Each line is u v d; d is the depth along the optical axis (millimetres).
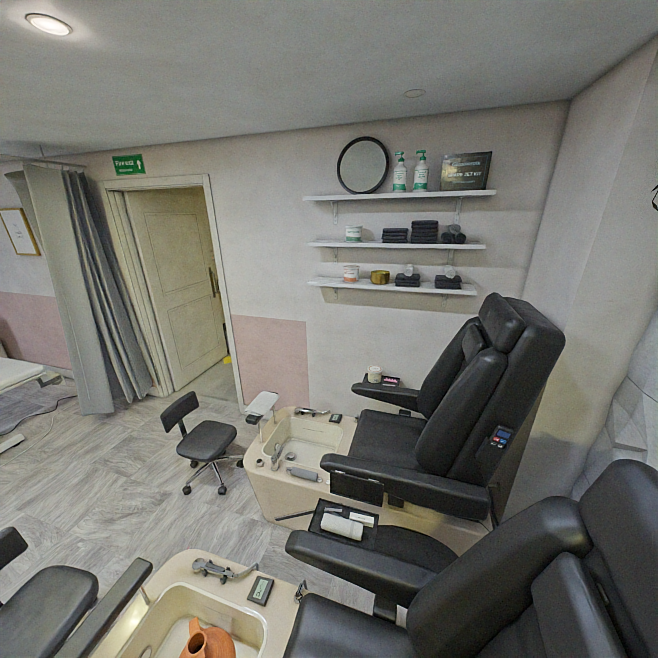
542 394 1319
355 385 2045
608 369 1196
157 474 2203
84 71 1009
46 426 2731
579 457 1373
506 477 1641
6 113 1399
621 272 1063
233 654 1036
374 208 1787
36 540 1766
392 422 1835
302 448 2108
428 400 1715
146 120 1537
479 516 1238
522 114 1422
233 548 1706
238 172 1962
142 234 2625
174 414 2001
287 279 2152
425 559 1539
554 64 1018
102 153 2230
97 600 1485
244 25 779
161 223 2803
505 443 1177
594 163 1104
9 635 1074
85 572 1279
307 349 2333
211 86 1144
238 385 2708
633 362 1148
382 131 1624
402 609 1431
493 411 1176
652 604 352
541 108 1394
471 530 1370
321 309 2159
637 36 860
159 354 2986
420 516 1437
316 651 878
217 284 3843
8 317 3479
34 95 1199
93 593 1211
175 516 1893
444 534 1421
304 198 1699
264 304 2297
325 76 1078
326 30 806
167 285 2946
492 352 1130
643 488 424
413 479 1298
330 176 1795
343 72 1049
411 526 1469
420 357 2063
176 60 948
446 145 1560
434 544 1476
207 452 1934
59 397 3168
